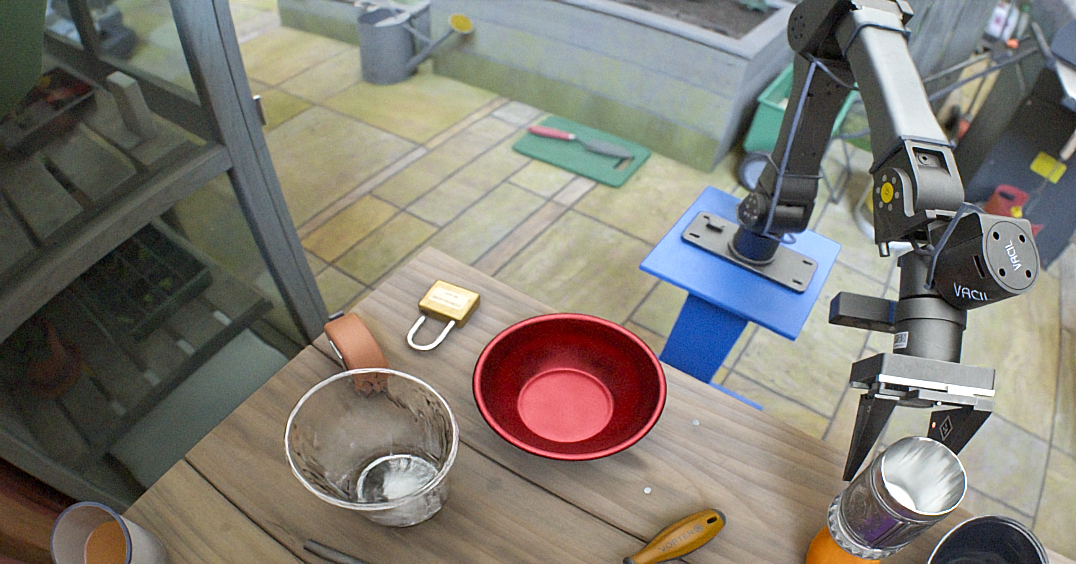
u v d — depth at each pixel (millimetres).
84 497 739
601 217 1839
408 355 588
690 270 799
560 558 461
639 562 436
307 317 1077
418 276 657
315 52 2515
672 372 593
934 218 377
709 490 508
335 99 2229
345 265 1653
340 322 532
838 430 1383
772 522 486
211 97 644
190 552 426
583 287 1652
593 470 518
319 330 1133
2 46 237
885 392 391
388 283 648
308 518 466
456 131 2102
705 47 1661
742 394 1448
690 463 526
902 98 432
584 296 1629
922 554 456
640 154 2030
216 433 510
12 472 654
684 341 976
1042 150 1455
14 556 442
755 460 529
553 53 1989
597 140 2046
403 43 2190
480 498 494
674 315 1603
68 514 361
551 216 1831
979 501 1229
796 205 698
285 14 2650
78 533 375
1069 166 1418
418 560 451
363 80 2335
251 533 449
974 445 1346
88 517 382
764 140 1842
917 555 456
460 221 1795
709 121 1856
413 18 2245
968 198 1759
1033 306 1714
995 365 1534
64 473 685
